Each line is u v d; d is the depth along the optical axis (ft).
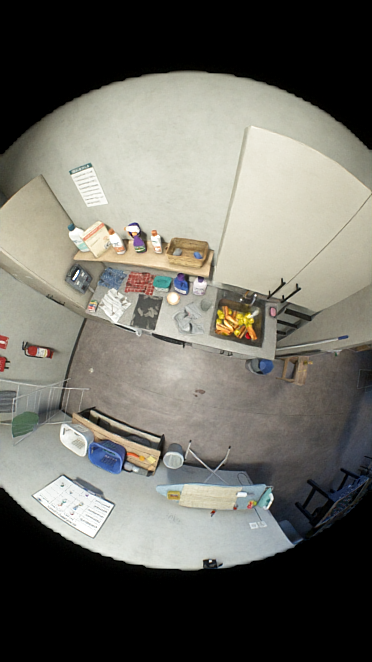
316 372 6.193
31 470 1.261
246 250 1.624
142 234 2.998
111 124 0.686
